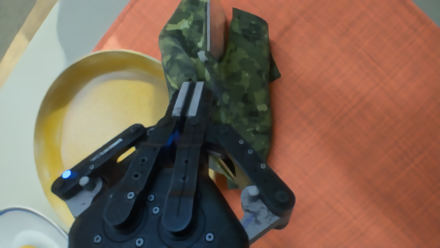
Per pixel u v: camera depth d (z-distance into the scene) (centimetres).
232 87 21.6
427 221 23.1
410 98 22.7
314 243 25.3
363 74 23.4
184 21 25.3
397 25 22.5
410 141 23.0
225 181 26.5
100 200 10.6
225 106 23.9
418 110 22.5
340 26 23.5
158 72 25.5
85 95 28.0
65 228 30.9
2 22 118.4
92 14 28.1
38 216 29.7
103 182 12.5
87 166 11.9
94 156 12.4
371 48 23.1
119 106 27.3
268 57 22.2
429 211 23.0
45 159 28.2
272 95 25.1
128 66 26.4
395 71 22.8
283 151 25.2
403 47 22.5
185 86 16.2
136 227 9.5
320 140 24.5
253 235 9.4
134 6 26.9
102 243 9.1
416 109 22.5
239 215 26.5
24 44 64.0
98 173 12.1
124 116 27.3
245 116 23.0
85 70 26.7
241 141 12.0
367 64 23.3
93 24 28.2
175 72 18.1
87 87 27.9
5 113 31.5
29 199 31.7
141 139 13.4
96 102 27.8
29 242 31.7
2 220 31.2
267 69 22.1
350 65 23.6
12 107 31.2
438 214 22.9
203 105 15.2
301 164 25.0
